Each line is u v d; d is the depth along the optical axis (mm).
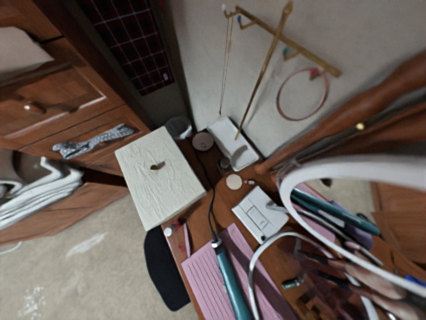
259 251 275
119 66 649
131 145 286
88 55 357
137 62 635
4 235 682
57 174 518
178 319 793
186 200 236
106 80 389
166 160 269
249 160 383
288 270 284
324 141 218
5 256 954
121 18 490
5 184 469
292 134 269
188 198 237
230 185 358
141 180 253
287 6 126
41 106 331
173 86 910
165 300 458
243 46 263
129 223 1016
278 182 190
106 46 565
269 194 349
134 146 285
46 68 295
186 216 334
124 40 545
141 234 983
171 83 828
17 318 818
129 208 1061
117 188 925
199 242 310
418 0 99
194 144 407
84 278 888
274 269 285
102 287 865
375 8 116
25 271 914
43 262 932
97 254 941
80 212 925
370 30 124
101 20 468
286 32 185
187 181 250
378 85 105
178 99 1032
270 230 295
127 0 462
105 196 930
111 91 406
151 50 624
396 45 116
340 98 170
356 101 116
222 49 323
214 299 266
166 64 715
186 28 425
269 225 299
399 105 132
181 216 334
